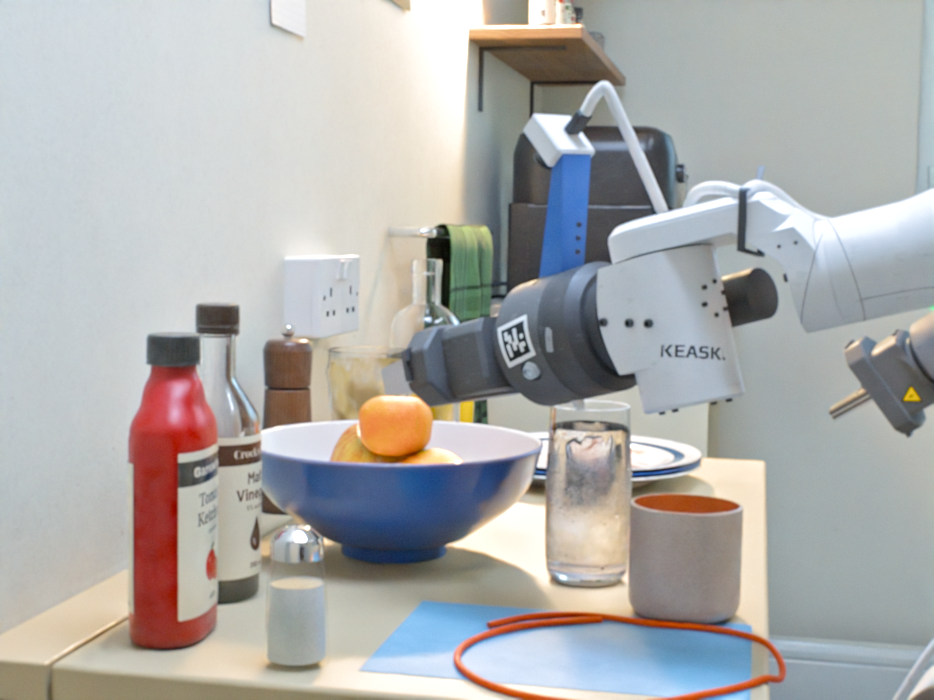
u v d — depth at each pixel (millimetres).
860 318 822
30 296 941
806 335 2963
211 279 1251
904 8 2870
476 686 826
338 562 1129
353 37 1654
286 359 1301
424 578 1082
